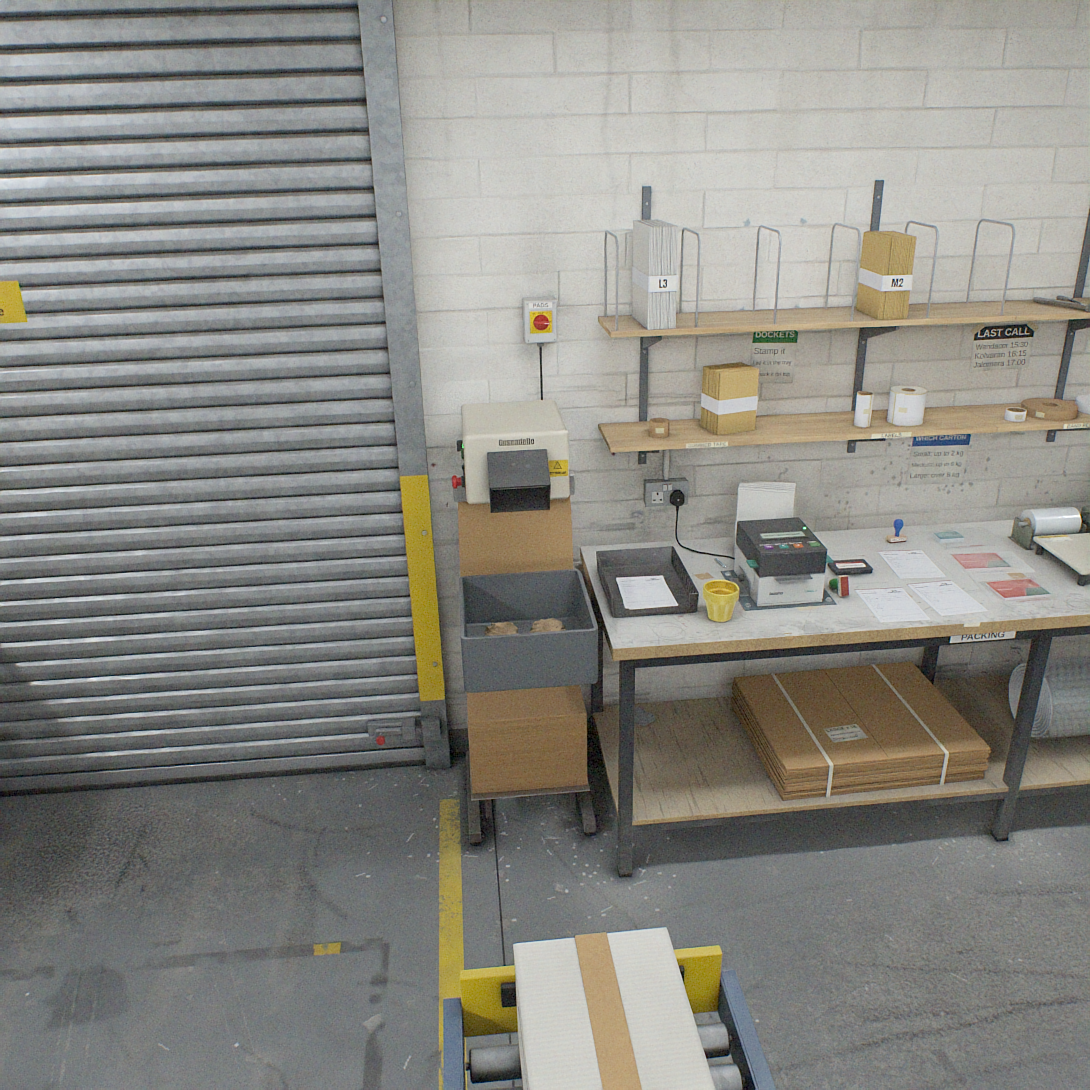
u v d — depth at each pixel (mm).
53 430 2939
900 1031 2483
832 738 3092
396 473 3108
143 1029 2539
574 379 3101
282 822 3296
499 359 3050
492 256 2921
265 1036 2514
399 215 2761
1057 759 3157
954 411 3192
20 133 2606
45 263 2747
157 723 3387
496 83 2730
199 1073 2417
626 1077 1205
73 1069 2431
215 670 3335
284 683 3387
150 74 2588
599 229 2921
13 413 2908
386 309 2870
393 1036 2507
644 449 2938
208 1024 2551
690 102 2802
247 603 3238
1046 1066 2376
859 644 2762
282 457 3048
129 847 3194
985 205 3006
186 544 3133
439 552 3297
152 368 2896
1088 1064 2376
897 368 3194
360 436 3044
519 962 1378
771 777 3083
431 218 2860
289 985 2665
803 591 2837
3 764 3394
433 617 3298
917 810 3275
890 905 2884
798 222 2971
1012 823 3201
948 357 3197
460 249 2904
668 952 1389
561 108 2773
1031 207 3023
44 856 3160
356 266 2838
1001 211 3019
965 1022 2501
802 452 3282
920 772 3025
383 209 2756
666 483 3230
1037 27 2812
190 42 2569
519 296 2977
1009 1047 2429
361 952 2768
